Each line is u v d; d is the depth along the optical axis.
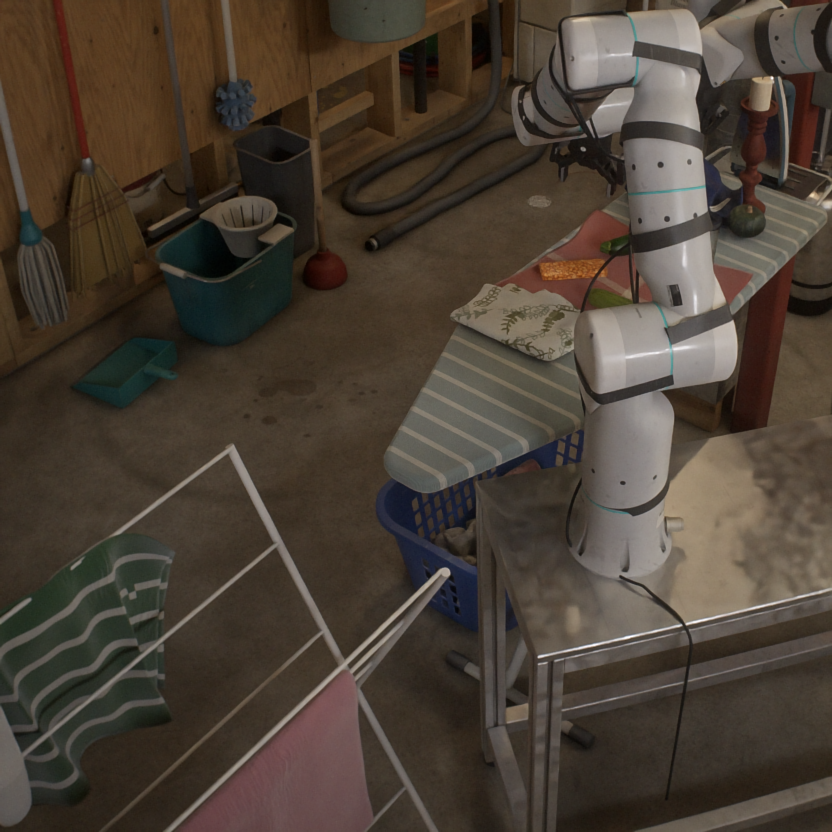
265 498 2.934
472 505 2.887
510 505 1.894
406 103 4.700
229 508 2.900
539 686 1.694
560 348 1.997
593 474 1.709
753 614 1.746
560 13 4.484
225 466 3.019
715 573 1.791
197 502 2.911
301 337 3.466
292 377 3.318
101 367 3.313
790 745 2.406
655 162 1.569
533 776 1.831
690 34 1.581
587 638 1.684
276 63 3.716
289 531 2.848
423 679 2.516
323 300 3.617
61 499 2.892
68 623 1.570
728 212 2.383
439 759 2.355
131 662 1.630
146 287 3.615
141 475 2.977
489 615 2.074
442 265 3.790
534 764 1.808
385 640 1.691
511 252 3.863
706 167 2.339
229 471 3.005
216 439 3.099
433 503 2.749
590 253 2.258
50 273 3.165
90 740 1.704
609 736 2.416
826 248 3.491
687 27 1.582
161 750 2.331
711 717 2.460
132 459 3.022
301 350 3.417
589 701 2.323
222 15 3.393
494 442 1.828
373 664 1.840
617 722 2.445
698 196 1.588
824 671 2.563
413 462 1.786
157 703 1.725
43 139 3.086
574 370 1.976
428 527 2.880
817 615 2.692
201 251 3.514
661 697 2.376
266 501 2.926
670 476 1.960
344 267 3.692
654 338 1.577
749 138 2.311
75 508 2.870
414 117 4.515
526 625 1.701
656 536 1.782
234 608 2.647
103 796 2.233
